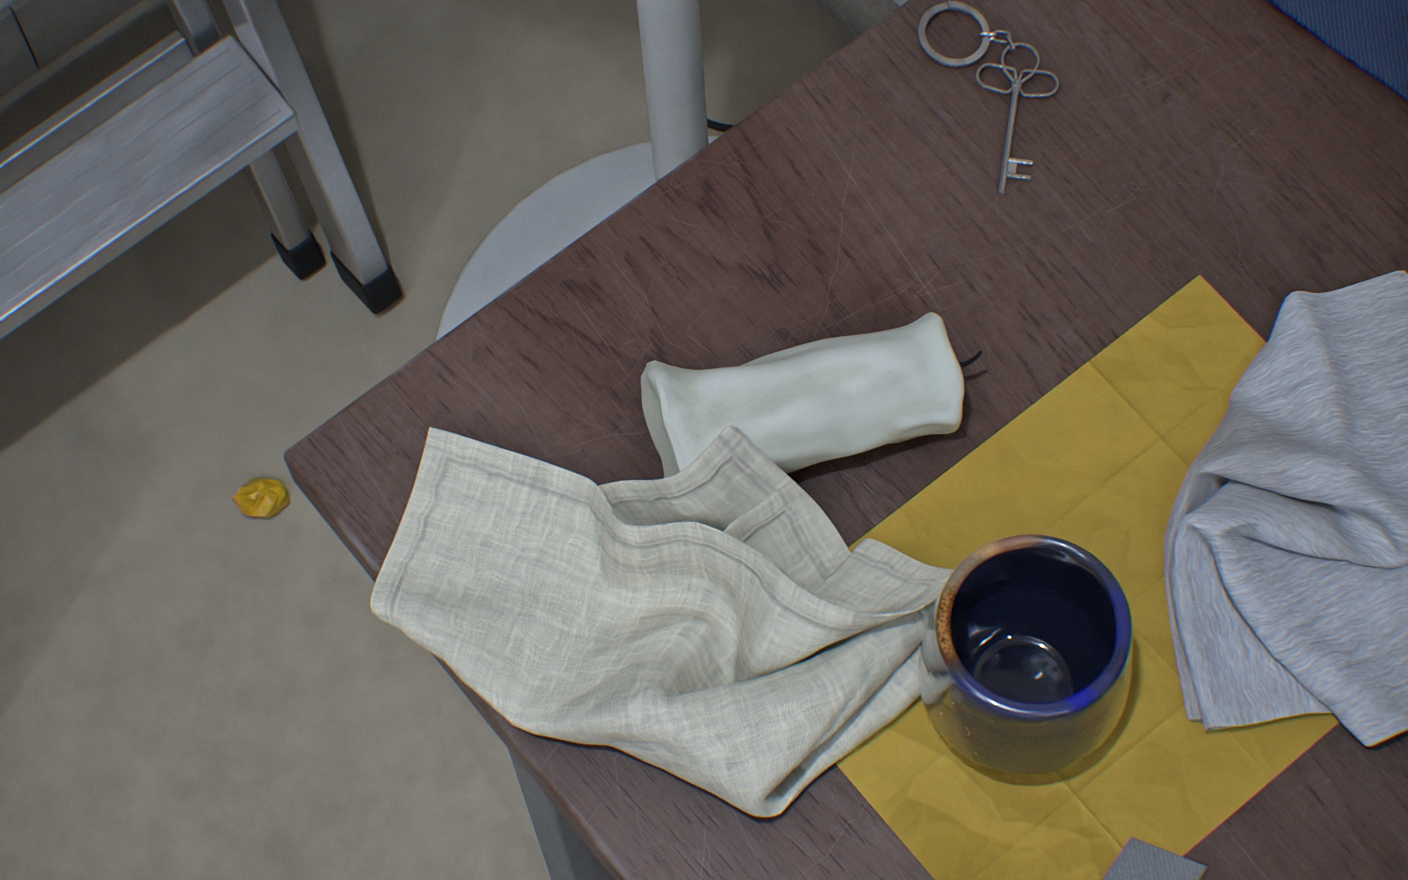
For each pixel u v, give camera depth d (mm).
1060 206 1072
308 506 1852
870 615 947
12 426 1887
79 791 1771
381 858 1744
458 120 1977
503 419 1042
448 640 992
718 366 1048
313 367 1896
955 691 919
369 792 1763
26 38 1974
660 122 1544
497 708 987
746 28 2000
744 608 981
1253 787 967
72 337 1915
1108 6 1111
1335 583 989
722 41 1996
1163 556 1006
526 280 1068
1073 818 965
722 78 1983
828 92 1098
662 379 984
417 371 1053
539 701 984
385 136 1974
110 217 1666
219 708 1792
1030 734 918
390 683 1795
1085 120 1088
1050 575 961
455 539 1021
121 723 1790
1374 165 1074
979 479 1023
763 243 1070
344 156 1968
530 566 1013
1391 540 992
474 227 1938
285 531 1844
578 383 1048
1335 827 960
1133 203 1071
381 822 1754
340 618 1816
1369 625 983
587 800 977
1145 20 1107
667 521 1001
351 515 1028
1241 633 986
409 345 1901
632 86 1983
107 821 1761
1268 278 1055
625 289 1064
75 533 1850
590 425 1040
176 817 1761
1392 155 1076
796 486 995
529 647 997
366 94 1990
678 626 981
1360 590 989
